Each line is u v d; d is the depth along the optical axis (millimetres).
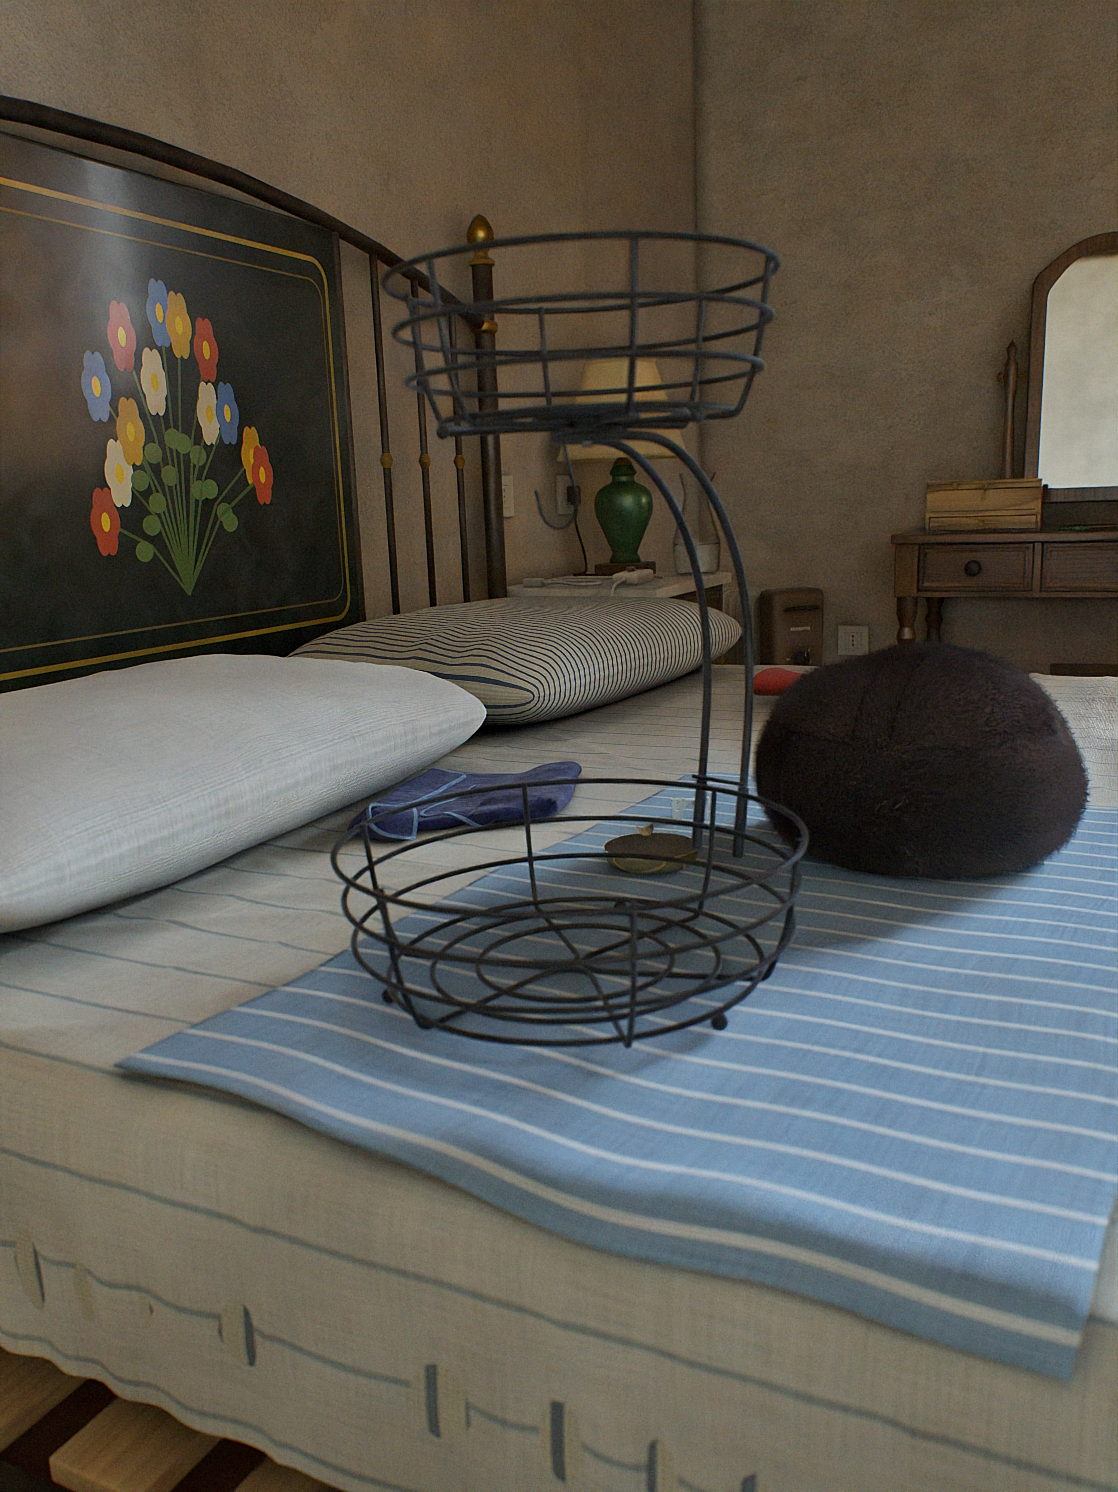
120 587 1459
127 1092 631
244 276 1621
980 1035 635
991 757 856
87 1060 659
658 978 690
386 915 622
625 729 1524
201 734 955
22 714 964
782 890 875
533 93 2414
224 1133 595
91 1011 723
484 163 2261
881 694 893
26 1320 689
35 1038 685
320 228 1759
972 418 3067
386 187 1986
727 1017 668
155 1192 609
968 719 865
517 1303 516
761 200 3191
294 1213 567
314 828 1106
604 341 2787
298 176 1786
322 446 1793
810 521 3306
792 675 1636
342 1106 583
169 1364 634
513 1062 624
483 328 2182
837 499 3261
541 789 1180
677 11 3065
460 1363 542
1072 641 3069
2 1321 695
